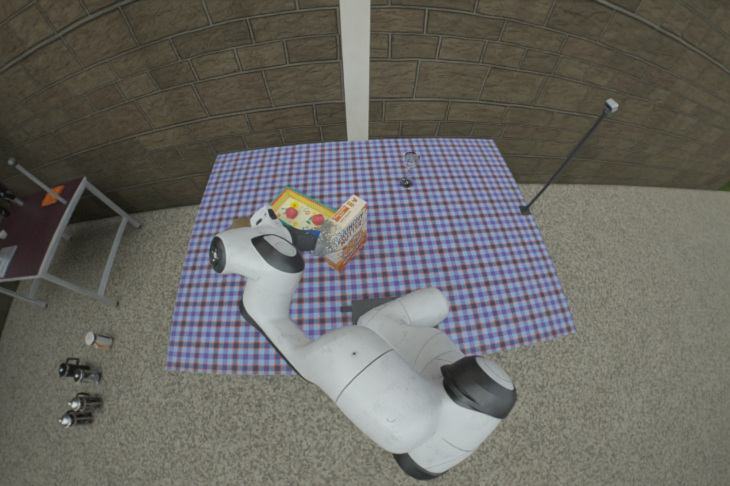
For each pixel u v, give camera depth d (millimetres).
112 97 1102
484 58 1223
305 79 1300
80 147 1327
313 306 1003
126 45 879
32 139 1109
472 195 1290
